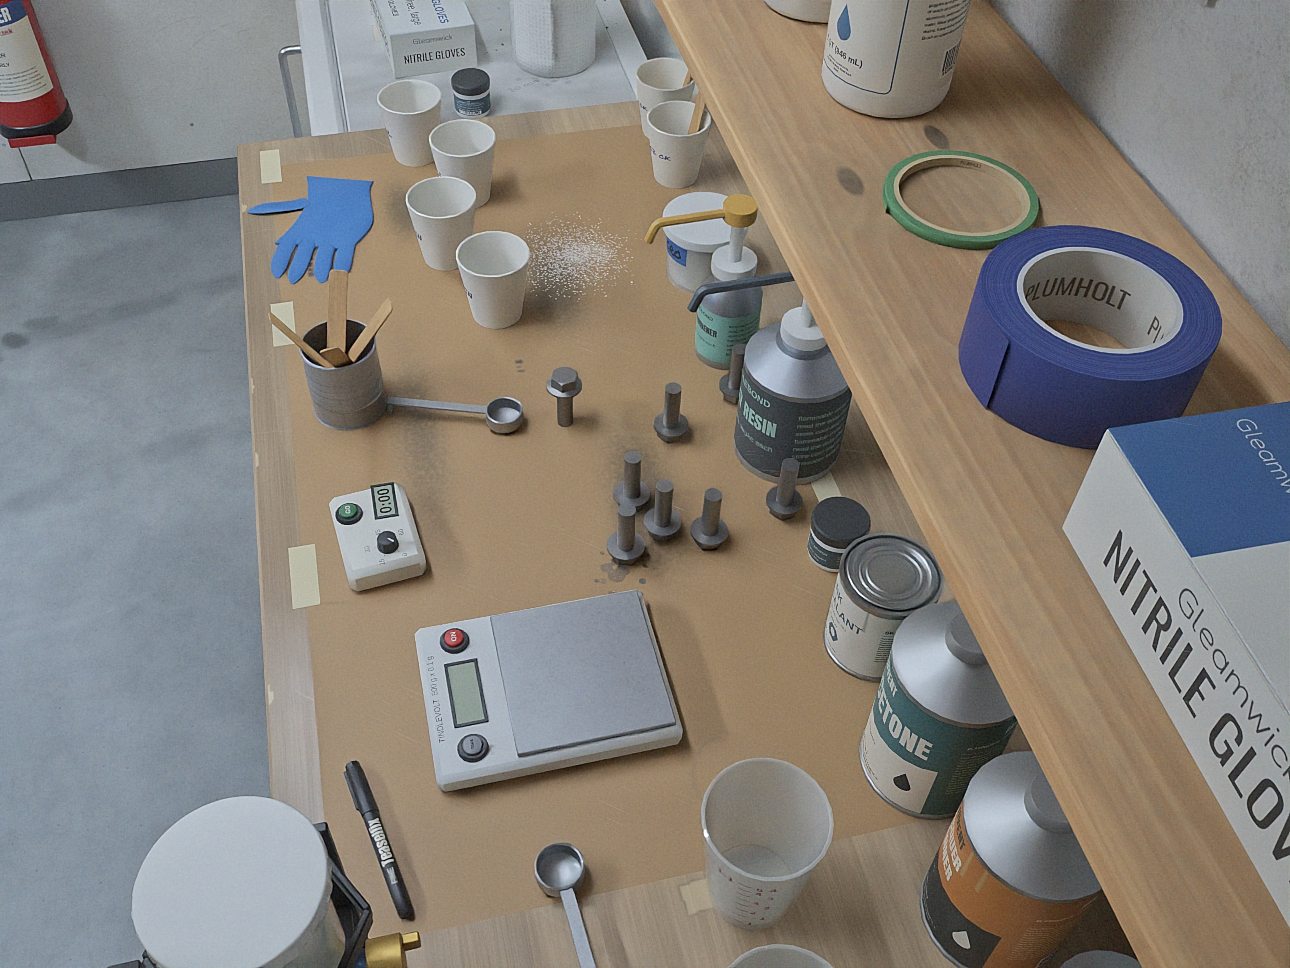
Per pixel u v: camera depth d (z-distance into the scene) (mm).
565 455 1224
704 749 1012
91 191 2879
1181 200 747
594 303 1378
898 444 614
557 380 1201
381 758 999
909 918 924
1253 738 461
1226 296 698
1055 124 810
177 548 2262
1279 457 522
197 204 2946
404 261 1417
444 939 903
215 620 2160
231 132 2854
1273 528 495
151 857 531
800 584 1127
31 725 2013
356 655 1063
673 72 1580
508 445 1231
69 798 1930
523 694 1007
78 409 2488
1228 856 474
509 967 891
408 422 1248
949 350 661
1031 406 609
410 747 1006
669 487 1113
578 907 922
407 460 1214
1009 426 624
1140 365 586
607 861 946
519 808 973
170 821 1910
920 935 915
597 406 1271
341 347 1223
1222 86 696
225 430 2461
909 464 605
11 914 1807
